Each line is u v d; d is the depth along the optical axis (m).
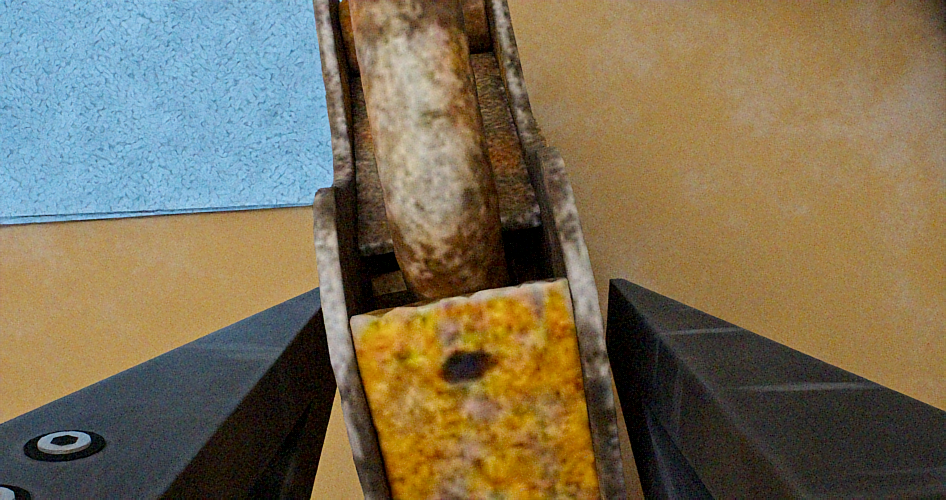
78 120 0.229
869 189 0.232
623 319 0.136
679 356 0.113
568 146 0.232
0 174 0.232
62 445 0.090
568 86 0.231
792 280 0.234
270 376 0.111
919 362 0.235
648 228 0.234
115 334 0.238
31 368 0.239
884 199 0.232
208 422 0.097
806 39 0.229
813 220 0.233
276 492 0.122
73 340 0.239
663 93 0.231
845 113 0.230
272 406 0.113
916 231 0.232
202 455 0.092
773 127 0.231
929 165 0.231
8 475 0.085
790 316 0.235
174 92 0.227
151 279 0.237
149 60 0.225
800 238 0.233
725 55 0.230
